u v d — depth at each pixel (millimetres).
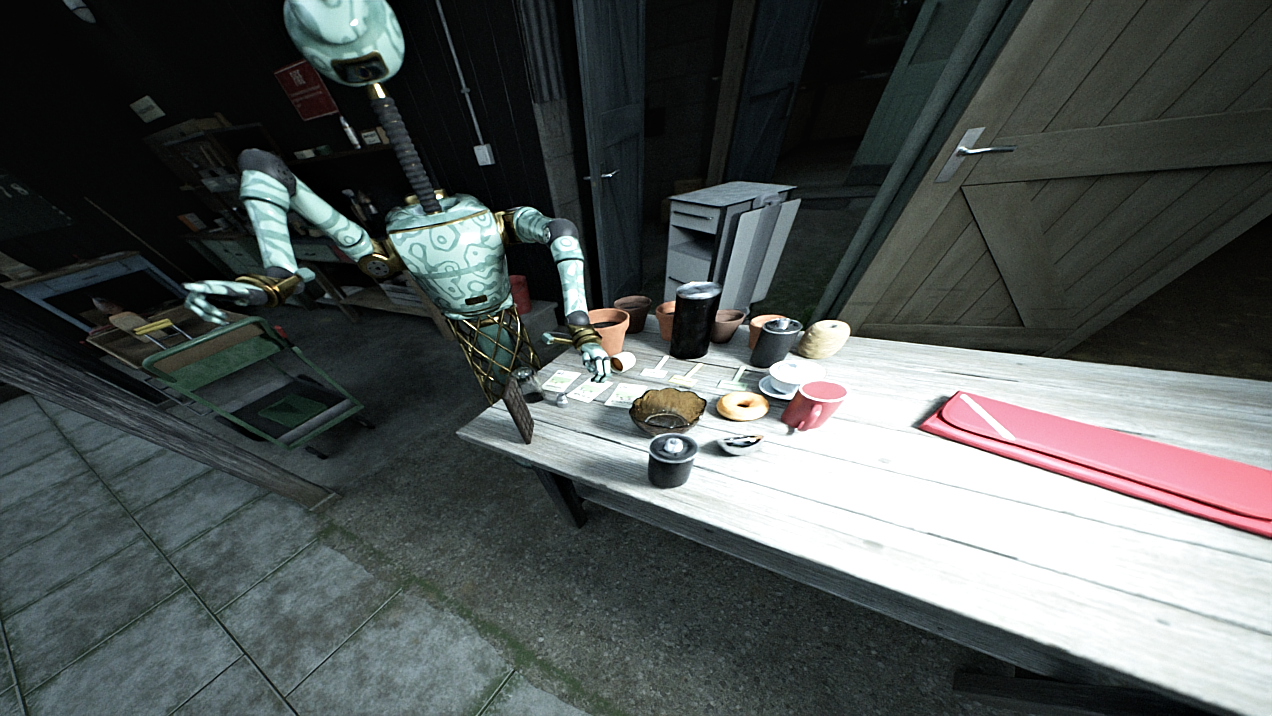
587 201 2056
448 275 822
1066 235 1244
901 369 757
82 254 3305
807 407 624
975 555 474
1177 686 359
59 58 2797
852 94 5702
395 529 1540
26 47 2683
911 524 516
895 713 898
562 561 1323
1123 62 921
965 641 798
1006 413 595
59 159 2997
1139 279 1290
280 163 563
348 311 3246
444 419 2061
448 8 1406
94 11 2234
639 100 1878
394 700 1076
